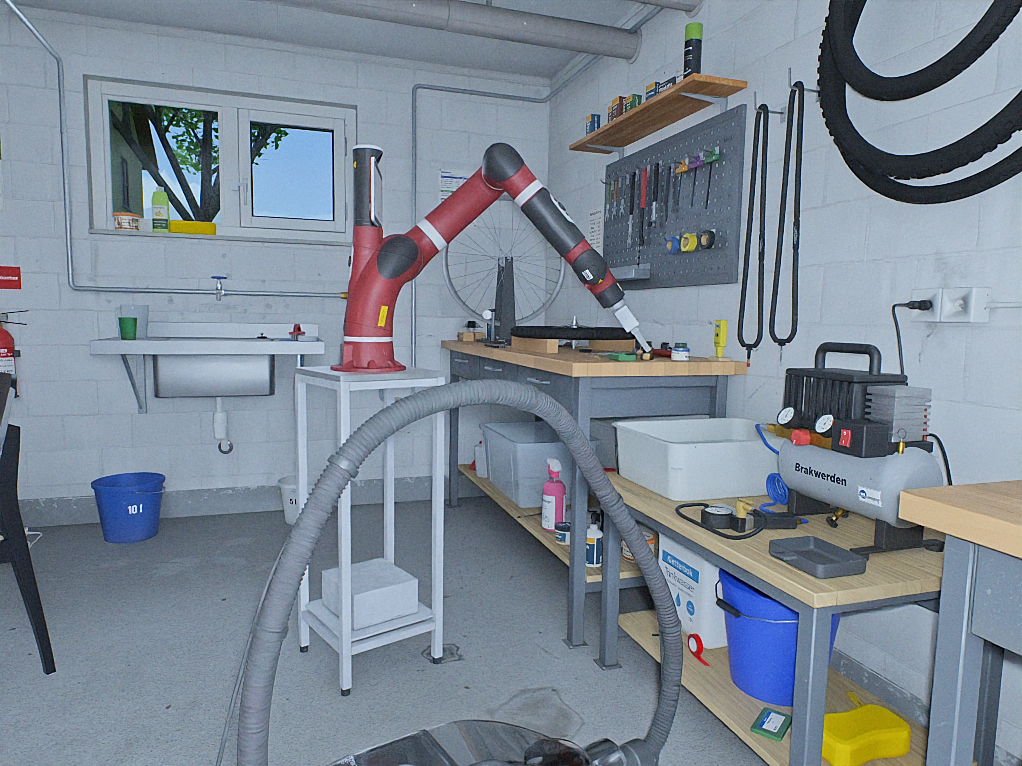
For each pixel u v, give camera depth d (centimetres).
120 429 321.9
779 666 152.1
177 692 180.4
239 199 335.7
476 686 186.0
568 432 96.3
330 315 347.0
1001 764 141.6
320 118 342.4
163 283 321.2
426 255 205.2
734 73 220.9
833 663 184.7
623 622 195.4
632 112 244.1
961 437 148.9
